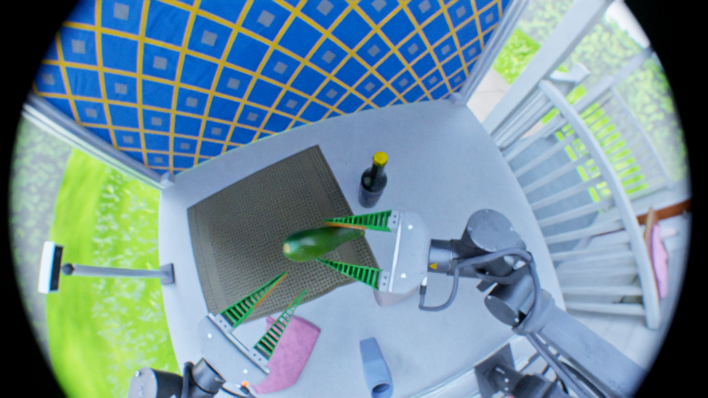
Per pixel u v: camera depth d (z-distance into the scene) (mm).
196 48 225
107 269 214
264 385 313
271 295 396
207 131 416
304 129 547
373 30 318
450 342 363
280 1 213
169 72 234
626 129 1702
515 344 331
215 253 421
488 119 832
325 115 544
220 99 352
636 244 264
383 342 368
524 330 130
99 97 175
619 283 449
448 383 313
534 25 2691
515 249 142
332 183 487
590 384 71
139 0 102
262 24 242
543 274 408
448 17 302
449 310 389
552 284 396
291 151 521
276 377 313
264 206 465
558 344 105
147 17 131
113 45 128
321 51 340
